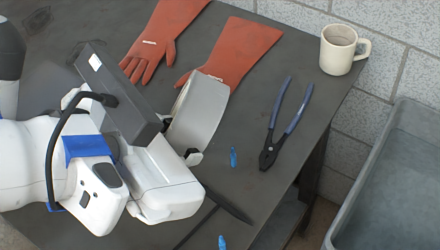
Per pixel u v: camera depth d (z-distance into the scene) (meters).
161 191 0.460
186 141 0.559
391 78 1.184
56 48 1.149
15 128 0.389
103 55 0.448
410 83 1.154
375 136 1.388
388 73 1.178
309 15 1.201
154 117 0.412
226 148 0.921
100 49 0.456
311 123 0.945
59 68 1.095
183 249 0.793
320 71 1.034
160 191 0.460
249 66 1.045
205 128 0.553
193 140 0.558
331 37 1.024
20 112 1.014
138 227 0.825
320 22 1.196
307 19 1.215
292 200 1.568
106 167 0.425
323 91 0.997
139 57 1.076
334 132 1.496
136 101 0.413
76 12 1.239
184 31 1.148
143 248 0.798
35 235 0.822
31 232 0.826
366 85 1.260
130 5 1.235
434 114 1.036
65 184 0.415
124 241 0.808
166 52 1.086
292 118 0.957
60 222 0.838
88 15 1.224
